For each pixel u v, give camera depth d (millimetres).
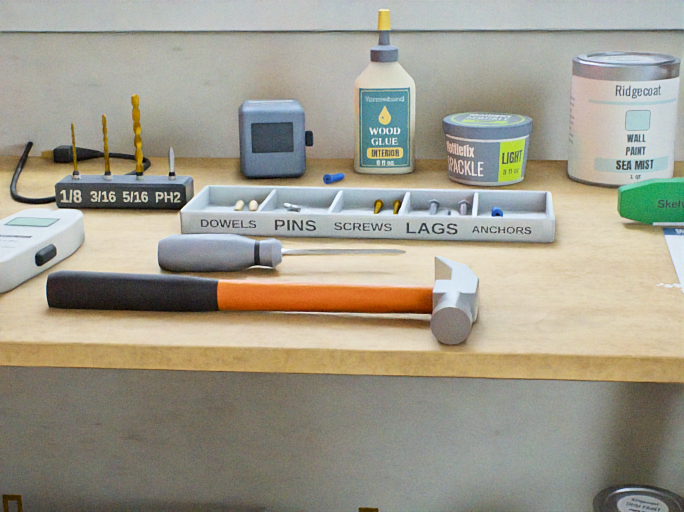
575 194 1182
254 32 1386
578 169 1225
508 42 1360
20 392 1553
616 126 1184
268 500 1563
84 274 868
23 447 1577
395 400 1504
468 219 1021
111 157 1358
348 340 802
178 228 1081
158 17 1378
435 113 1392
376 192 1124
